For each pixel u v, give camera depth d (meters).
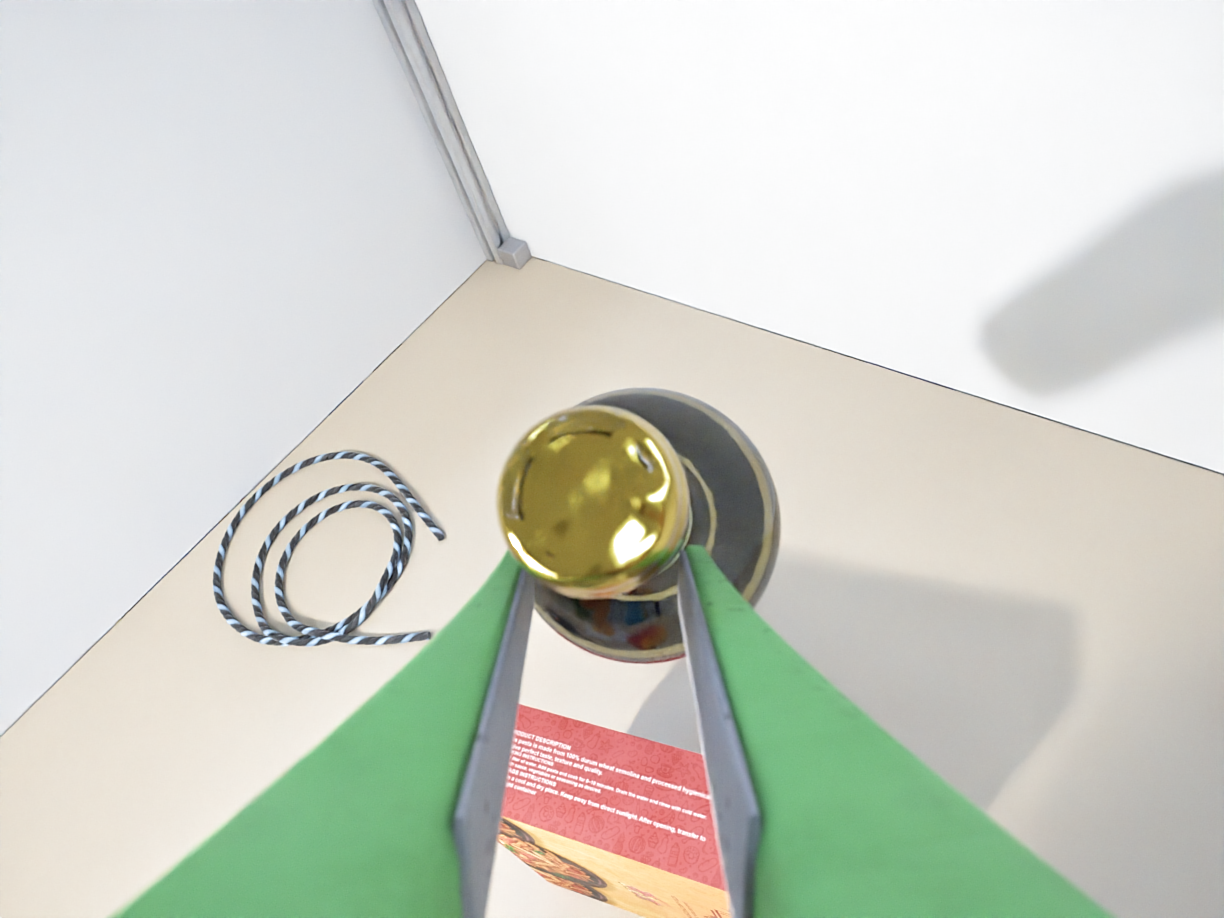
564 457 0.124
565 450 0.124
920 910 0.068
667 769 0.465
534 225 1.073
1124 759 0.609
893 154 0.686
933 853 0.075
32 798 0.796
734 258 0.893
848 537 0.768
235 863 0.074
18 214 0.707
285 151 0.871
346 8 0.870
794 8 0.644
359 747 0.091
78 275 0.759
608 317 1.023
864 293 0.818
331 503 0.940
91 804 0.778
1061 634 0.672
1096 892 0.564
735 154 0.786
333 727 0.769
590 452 0.123
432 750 0.091
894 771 0.087
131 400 0.835
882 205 0.729
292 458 0.998
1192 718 0.615
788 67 0.684
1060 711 0.638
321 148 0.902
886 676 0.684
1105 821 0.588
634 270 1.016
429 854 0.077
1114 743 0.616
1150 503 0.722
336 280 0.973
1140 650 0.651
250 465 0.968
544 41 0.826
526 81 0.884
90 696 0.853
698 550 0.155
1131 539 0.706
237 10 0.787
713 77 0.736
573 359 0.992
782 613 0.737
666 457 0.123
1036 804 0.604
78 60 0.703
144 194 0.779
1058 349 0.730
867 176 0.716
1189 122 0.539
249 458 0.964
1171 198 0.581
